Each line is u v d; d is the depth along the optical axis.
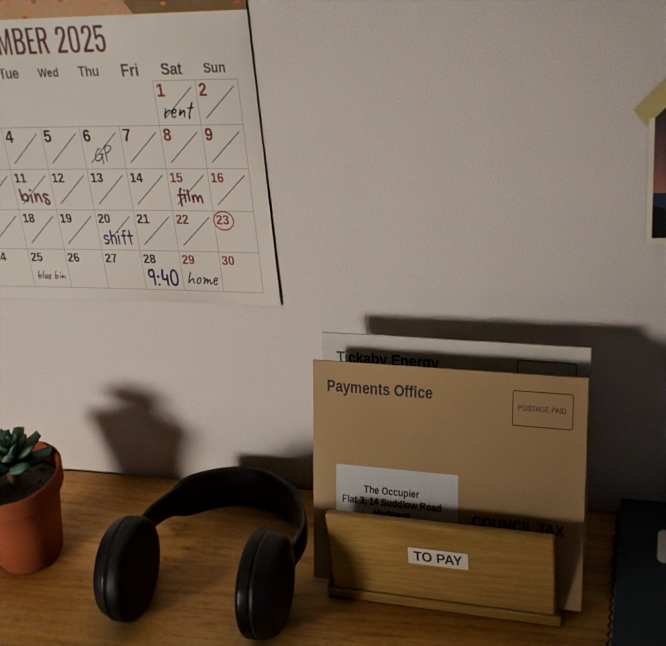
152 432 1.078
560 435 0.860
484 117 0.860
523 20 0.821
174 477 1.095
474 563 0.874
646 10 0.796
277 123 0.906
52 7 0.911
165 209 0.966
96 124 0.947
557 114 0.844
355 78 0.873
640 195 0.855
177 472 1.092
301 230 0.942
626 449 0.953
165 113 0.926
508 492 0.879
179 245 0.977
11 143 0.976
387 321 0.959
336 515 0.895
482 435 0.879
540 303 0.915
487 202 0.889
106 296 1.020
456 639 0.879
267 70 0.889
